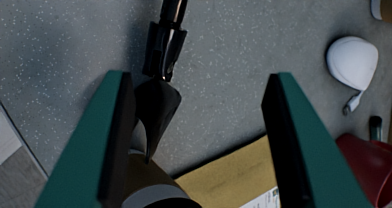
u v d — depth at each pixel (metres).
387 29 0.382
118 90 0.062
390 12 0.317
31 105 0.199
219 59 0.261
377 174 0.330
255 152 0.309
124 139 0.060
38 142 0.209
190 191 0.284
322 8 0.302
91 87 0.216
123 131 0.059
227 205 0.307
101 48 0.210
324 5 0.302
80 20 0.196
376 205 0.335
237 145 0.308
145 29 0.221
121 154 0.057
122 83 0.063
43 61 0.193
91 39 0.204
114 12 0.205
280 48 0.291
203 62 0.255
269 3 0.266
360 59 0.309
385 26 0.377
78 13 0.194
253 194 0.321
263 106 0.072
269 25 0.275
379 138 0.440
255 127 0.311
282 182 0.055
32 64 0.190
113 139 0.053
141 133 0.249
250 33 0.268
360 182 0.348
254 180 0.314
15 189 0.980
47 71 0.197
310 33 0.305
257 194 0.325
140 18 0.216
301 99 0.060
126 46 0.218
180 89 0.253
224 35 0.255
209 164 0.287
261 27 0.271
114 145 0.052
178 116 0.261
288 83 0.063
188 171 0.288
